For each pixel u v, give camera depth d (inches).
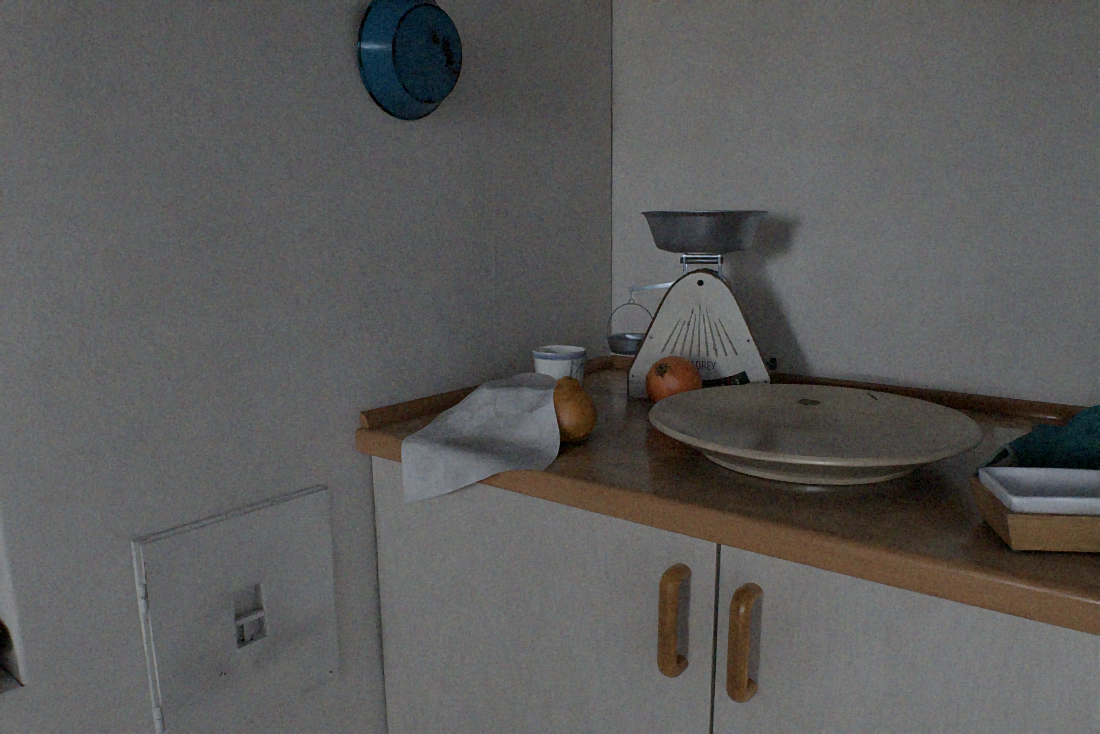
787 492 31.29
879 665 27.02
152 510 33.79
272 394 37.91
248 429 37.09
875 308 48.11
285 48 36.50
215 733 36.47
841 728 28.21
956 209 44.50
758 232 52.03
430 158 44.27
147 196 32.25
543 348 47.37
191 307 34.26
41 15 28.31
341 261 40.27
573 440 38.68
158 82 32.05
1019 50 41.31
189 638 35.03
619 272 59.14
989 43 42.14
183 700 35.04
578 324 56.96
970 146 43.55
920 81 44.61
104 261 31.17
